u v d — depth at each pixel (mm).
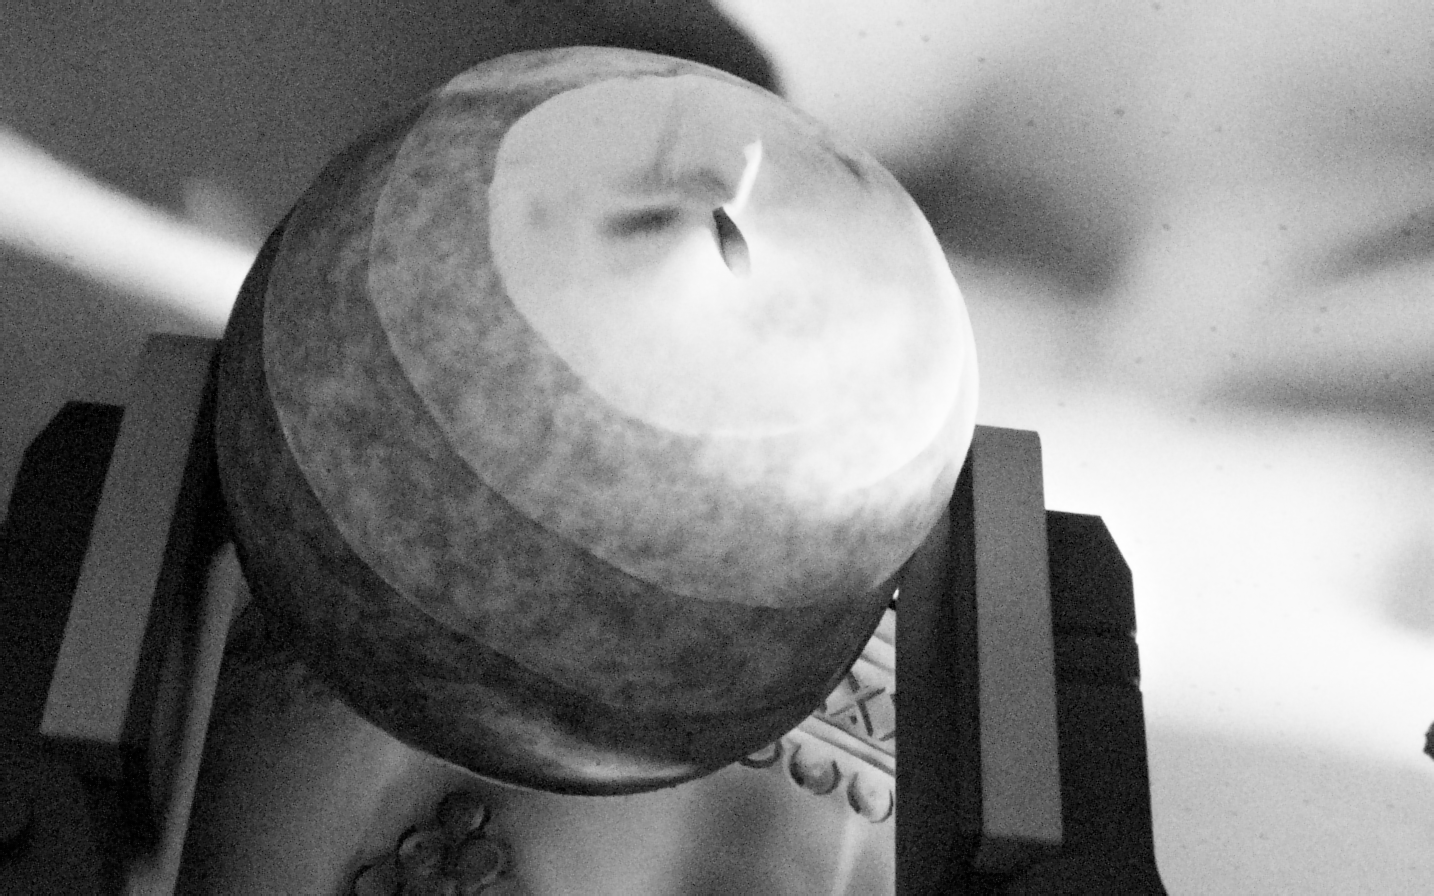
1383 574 195
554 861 189
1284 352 180
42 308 213
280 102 186
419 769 196
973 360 162
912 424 150
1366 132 162
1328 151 164
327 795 197
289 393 152
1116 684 168
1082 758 163
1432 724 161
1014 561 169
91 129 194
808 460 146
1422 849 222
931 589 176
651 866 190
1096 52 163
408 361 146
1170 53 162
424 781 195
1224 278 176
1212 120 165
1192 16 159
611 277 144
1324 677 207
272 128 189
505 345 144
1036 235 177
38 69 190
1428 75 157
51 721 151
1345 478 188
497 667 153
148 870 161
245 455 158
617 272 144
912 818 172
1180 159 168
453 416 145
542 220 145
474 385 145
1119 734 165
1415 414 181
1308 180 167
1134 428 190
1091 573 174
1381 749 212
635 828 192
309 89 185
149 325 211
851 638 159
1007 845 154
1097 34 162
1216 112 165
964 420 158
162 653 155
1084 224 175
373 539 150
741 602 149
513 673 153
